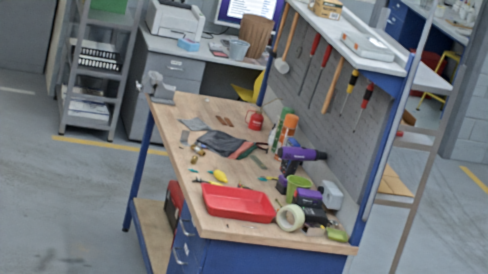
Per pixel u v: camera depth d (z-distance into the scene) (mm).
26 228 5316
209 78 7270
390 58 3824
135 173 5445
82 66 6599
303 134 4791
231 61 6767
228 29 7465
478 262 6447
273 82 5275
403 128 4367
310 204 4139
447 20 9461
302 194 4119
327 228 4081
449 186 7727
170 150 4524
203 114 5110
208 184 4122
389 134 3843
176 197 5224
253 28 6824
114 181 6192
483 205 7511
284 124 4676
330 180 4384
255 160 4643
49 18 7590
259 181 4429
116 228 5587
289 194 4243
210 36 7266
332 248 3993
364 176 3994
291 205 3994
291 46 5082
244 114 5283
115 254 5294
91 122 6725
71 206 5706
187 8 7146
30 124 6732
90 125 6704
